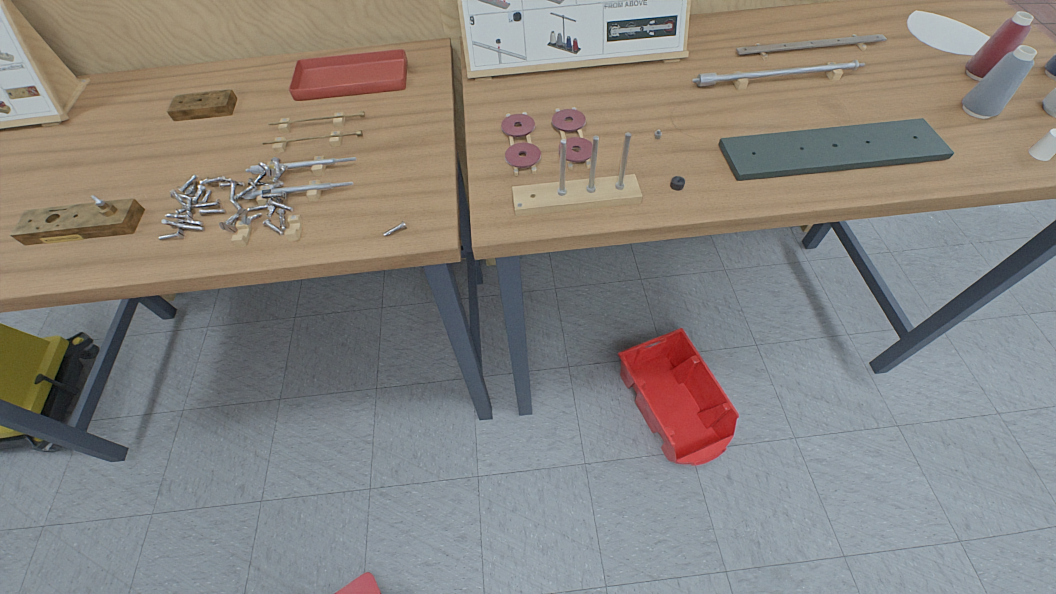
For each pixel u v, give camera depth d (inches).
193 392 60.10
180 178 32.27
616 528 49.55
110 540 51.04
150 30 38.85
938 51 36.57
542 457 53.86
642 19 35.58
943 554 46.93
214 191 31.41
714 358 59.53
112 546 50.70
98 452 52.50
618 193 28.80
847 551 47.46
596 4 34.82
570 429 55.46
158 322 66.15
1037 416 53.83
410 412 57.43
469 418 56.71
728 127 32.67
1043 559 46.16
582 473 52.72
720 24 39.94
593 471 52.78
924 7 40.15
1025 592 44.77
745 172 29.34
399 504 51.78
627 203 28.98
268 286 68.71
